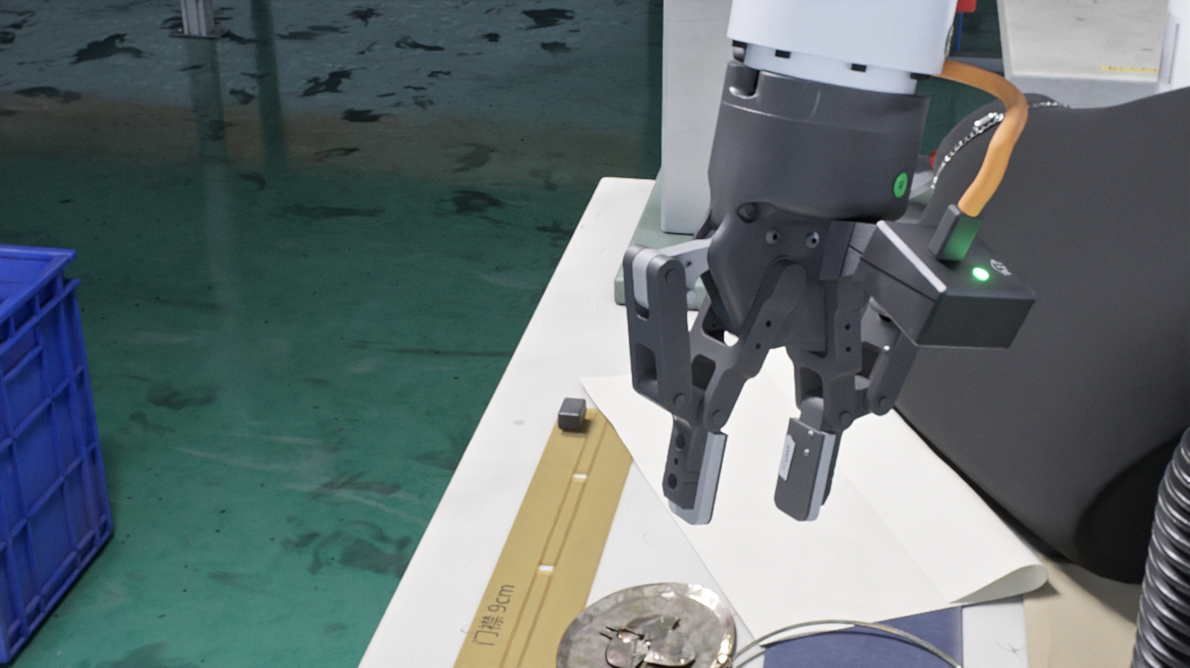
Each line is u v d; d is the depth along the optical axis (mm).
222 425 2530
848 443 949
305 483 2379
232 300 2925
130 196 3366
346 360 2718
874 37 578
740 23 601
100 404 2592
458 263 3059
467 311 2878
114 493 2359
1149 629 671
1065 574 840
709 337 630
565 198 3338
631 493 914
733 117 606
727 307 618
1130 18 1731
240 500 2340
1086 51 1630
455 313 2871
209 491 2362
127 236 3183
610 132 3682
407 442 2480
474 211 3281
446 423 2530
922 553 853
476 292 2946
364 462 2430
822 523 882
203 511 2315
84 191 3392
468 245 3132
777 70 596
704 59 1123
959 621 805
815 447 654
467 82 4005
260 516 2303
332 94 3933
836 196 592
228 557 2214
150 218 3262
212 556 2216
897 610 813
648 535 877
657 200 1241
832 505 898
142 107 3859
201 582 2163
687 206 1171
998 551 835
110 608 2114
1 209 3310
